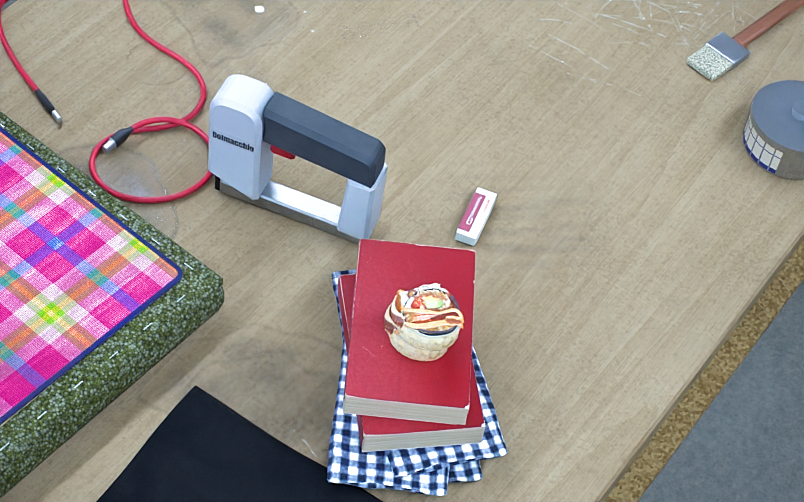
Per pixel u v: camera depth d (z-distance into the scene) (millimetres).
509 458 1482
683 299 1614
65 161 1595
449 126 1730
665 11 1872
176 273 1517
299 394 1504
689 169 1723
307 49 1783
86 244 1528
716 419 2324
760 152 1720
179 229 1612
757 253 1659
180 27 1786
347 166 1529
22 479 1424
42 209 1550
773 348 2412
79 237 1533
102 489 1425
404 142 1710
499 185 1685
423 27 1820
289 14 1814
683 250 1653
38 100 1701
